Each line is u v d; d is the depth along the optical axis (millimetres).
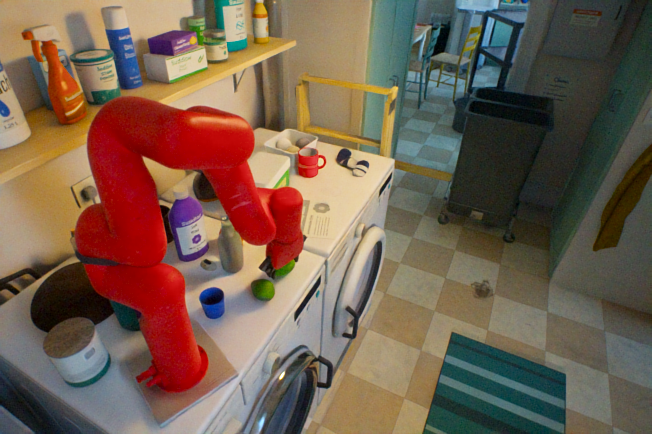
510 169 2465
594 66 2489
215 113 642
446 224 2932
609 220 2034
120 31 1082
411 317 2247
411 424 1764
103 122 571
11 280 1104
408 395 1874
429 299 2353
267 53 1504
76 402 838
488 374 1951
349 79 1920
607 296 2319
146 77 1267
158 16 1331
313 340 1377
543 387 1891
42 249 1200
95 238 639
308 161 1528
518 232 2857
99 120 572
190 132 541
